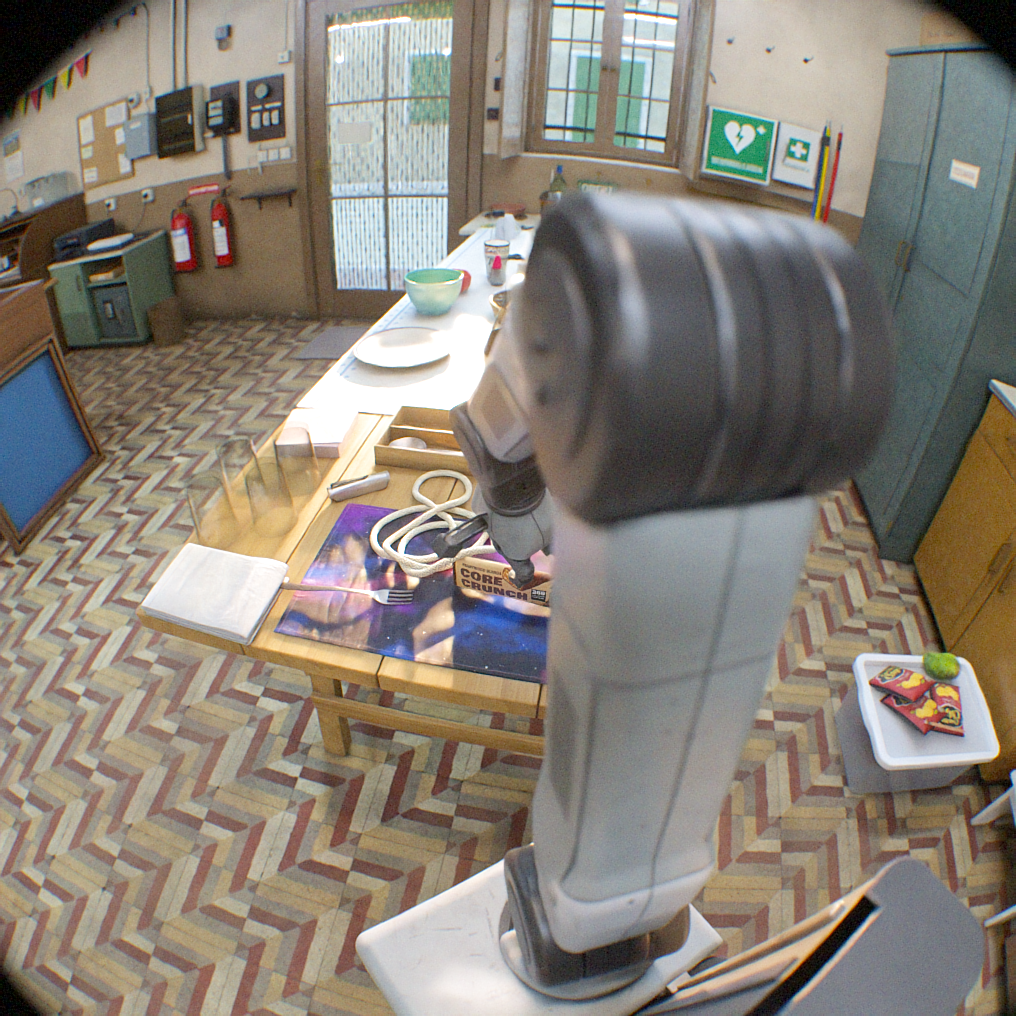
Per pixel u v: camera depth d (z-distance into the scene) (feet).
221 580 2.570
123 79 7.605
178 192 9.607
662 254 0.414
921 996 0.567
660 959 1.446
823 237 0.474
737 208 0.482
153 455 7.673
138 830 3.797
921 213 5.436
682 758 0.734
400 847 4.076
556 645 0.806
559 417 0.544
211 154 9.032
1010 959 2.715
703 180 8.561
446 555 1.867
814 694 5.266
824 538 7.012
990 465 4.846
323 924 3.534
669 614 0.592
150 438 8.014
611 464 0.468
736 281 0.424
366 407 3.884
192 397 8.959
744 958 0.996
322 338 10.603
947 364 5.168
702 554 0.563
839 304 0.449
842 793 4.459
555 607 0.785
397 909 3.699
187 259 10.269
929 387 5.571
